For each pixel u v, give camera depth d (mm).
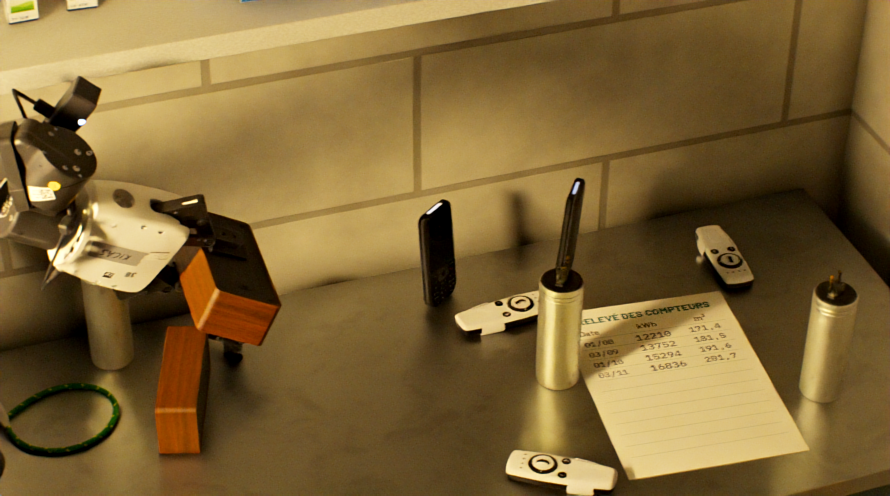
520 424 2166
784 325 2312
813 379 2181
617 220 2488
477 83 2292
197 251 1780
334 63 2208
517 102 2327
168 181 2223
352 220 2345
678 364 2250
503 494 2074
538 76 2316
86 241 1692
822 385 2180
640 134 2420
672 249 2436
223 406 2187
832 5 2406
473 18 2237
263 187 2273
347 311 2330
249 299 1730
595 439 2146
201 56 1840
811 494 2087
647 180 2467
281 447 2132
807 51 2435
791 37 2413
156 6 1877
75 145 1659
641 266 2406
